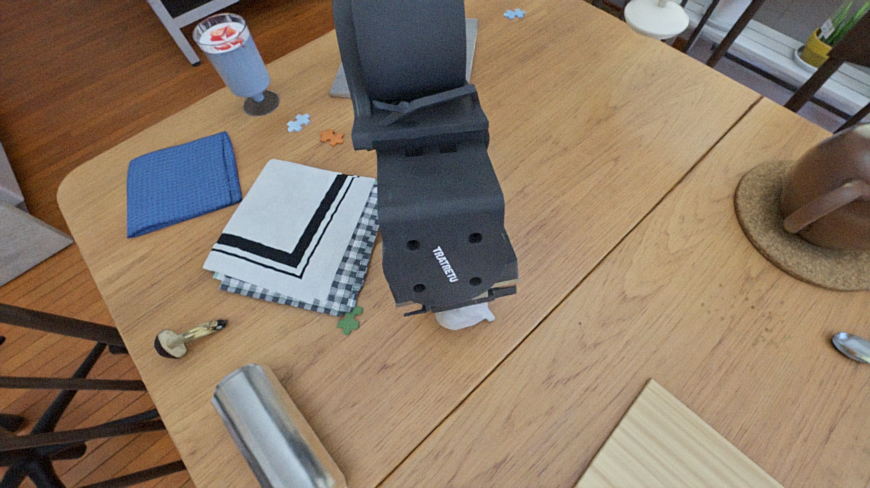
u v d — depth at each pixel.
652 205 0.469
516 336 0.396
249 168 0.508
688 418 0.351
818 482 0.329
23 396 1.085
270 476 0.293
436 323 0.404
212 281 0.432
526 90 0.567
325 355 0.391
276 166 0.488
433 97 0.174
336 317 0.409
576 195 0.477
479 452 0.347
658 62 0.592
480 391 0.371
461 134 0.189
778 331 0.392
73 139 1.560
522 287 0.421
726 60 1.511
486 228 0.159
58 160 1.508
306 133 0.536
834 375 0.370
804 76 1.075
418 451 0.348
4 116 1.637
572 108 0.548
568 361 0.383
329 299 0.412
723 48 0.915
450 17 0.158
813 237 0.409
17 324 0.411
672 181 0.484
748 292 0.413
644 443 0.342
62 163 1.500
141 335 0.404
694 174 0.489
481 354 0.388
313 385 0.377
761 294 0.411
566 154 0.508
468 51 0.598
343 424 0.360
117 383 0.478
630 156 0.505
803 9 1.285
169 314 0.415
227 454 0.350
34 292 1.239
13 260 1.213
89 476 0.988
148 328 0.408
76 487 0.976
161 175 0.494
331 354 0.391
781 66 1.102
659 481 0.328
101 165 0.517
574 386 0.372
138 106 1.643
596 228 0.454
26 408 1.070
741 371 0.375
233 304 0.419
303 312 0.413
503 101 0.557
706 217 0.458
